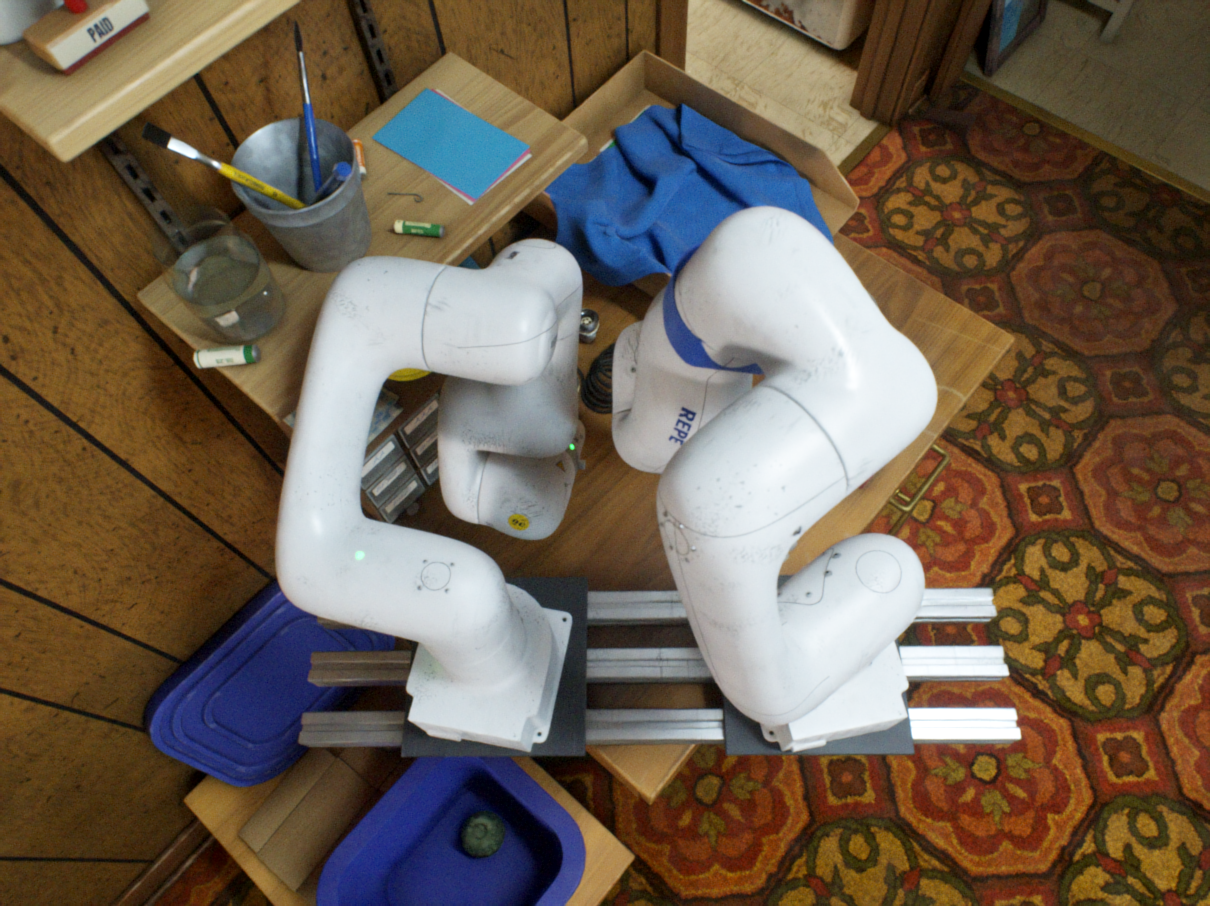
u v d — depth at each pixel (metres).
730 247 0.473
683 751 0.868
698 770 1.541
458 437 0.777
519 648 0.765
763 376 1.049
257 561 1.147
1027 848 1.472
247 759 1.277
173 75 0.461
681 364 0.573
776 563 0.466
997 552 1.693
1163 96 2.180
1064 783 1.513
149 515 0.936
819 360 0.463
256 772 1.301
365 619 0.633
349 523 0.648
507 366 0.621
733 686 0.566
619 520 0.976
